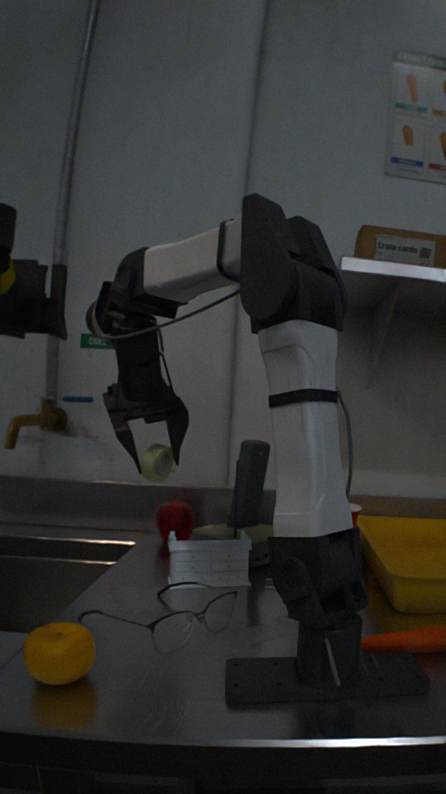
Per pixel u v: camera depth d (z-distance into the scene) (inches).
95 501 38.88
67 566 35.93
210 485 40.84
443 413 42.71
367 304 37.97
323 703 17.90
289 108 37.10
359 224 39.37
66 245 36.32
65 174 34.04
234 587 29.16
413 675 19.66
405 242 31.54
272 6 35.40
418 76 37.94
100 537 36.93
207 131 36.51
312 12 35.93
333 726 16.52
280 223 17.55
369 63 37.32
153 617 23.87
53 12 32.79
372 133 38.33
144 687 17.67
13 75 33.23
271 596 28.26
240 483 35.54
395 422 42.24
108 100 34.89
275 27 35.76
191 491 39.89
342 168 38.47
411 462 42.95
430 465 43.23
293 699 17.82
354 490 42.61
